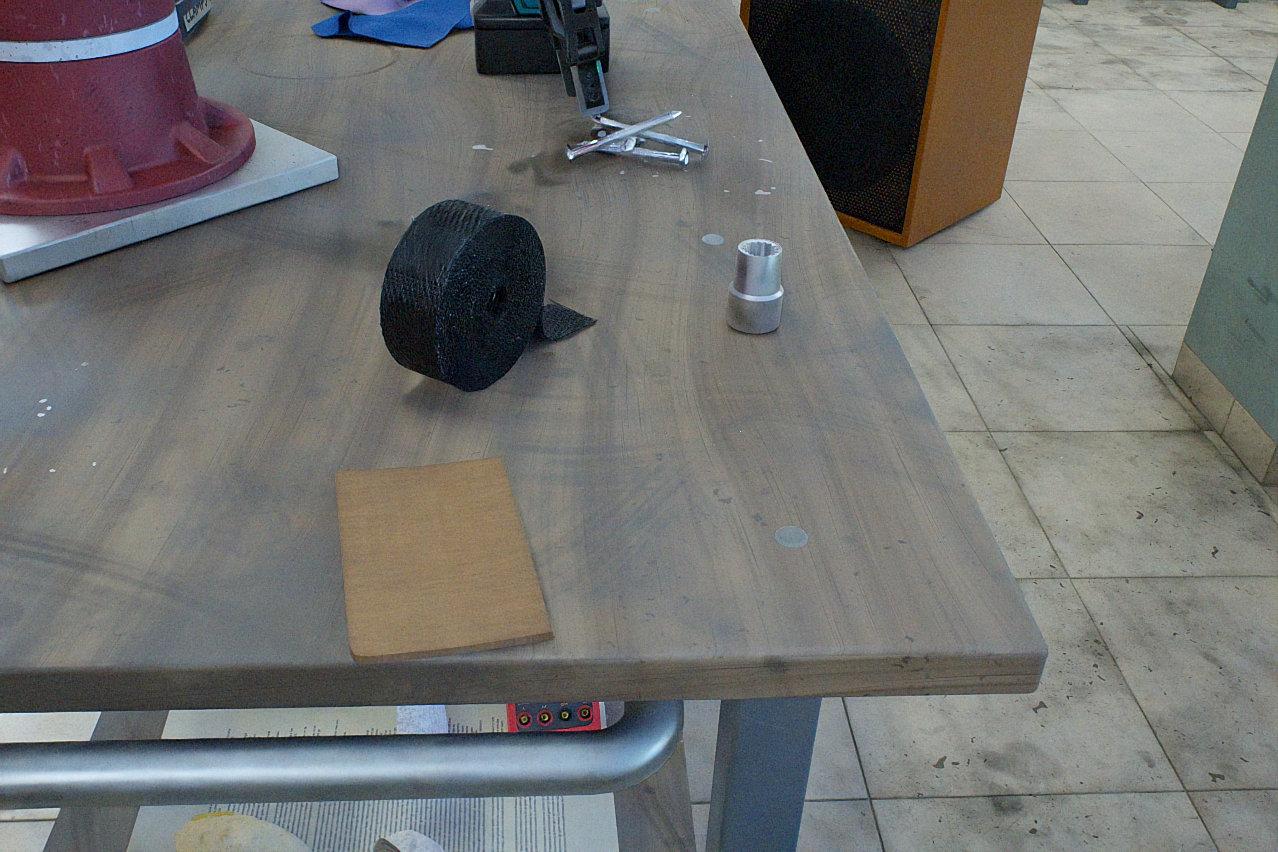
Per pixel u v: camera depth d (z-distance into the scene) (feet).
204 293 2.200
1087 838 4.637
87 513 1.647
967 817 4.702
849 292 2.293
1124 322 8.275
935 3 8.164
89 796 1.449
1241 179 6.855
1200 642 5.588
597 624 1.495
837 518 1.694
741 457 1.814
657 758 1.522
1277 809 4.785
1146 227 9.678
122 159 2.404
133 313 2.128
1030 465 6.767
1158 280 8.855
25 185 2.353
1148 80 13.094
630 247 2.430
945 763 4.927
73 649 1.428
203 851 2.995
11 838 4.472
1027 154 11.009
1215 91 12.840
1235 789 4.870
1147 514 6.415
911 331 8.057
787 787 1.851
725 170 2.805
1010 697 5.252
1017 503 6.458
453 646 1.434
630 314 2.188
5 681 1.411
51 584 1.523
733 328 2.156
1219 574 6.011
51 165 2.363
